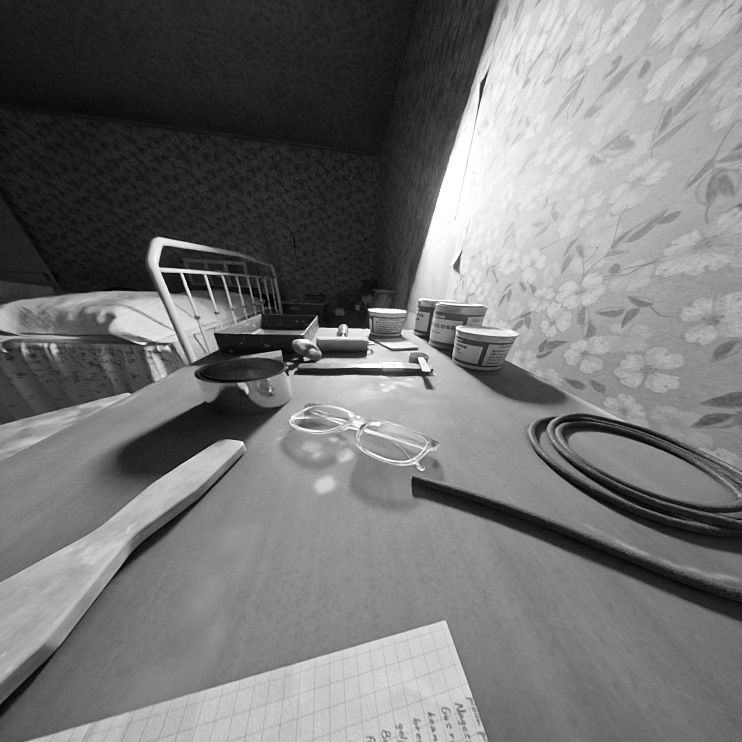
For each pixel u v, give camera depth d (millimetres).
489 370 404
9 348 855
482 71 612
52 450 178
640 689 83
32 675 80
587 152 344
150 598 100
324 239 3036
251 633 92
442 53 873
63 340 878
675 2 251
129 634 90
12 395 923
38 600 90
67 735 70
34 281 2813
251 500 147
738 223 210
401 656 88
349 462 182
